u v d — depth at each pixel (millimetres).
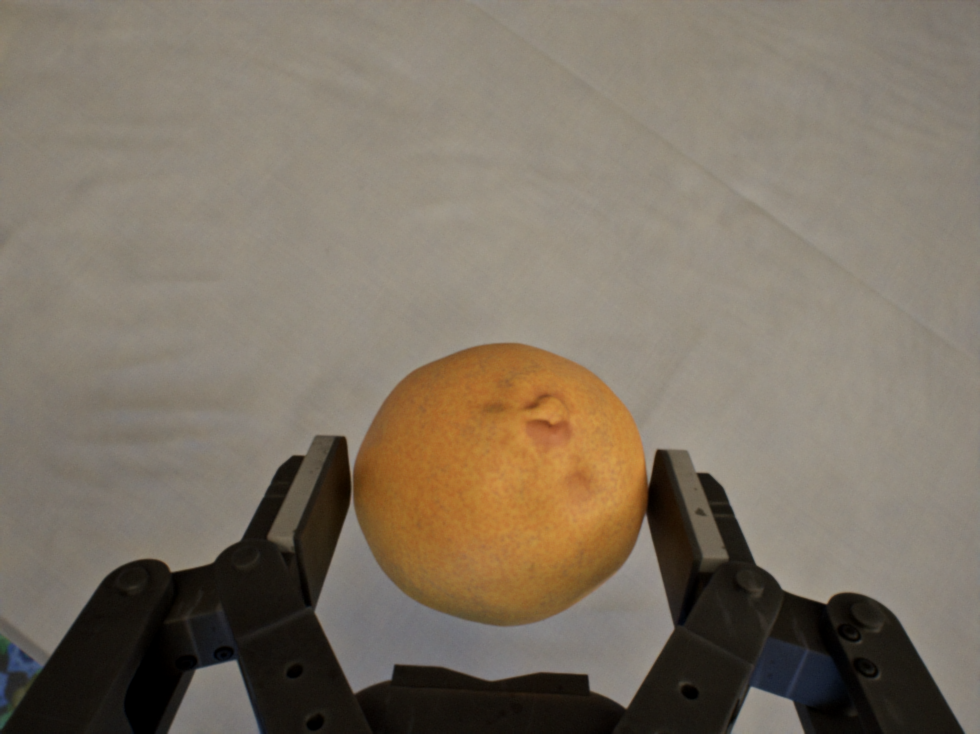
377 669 303
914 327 364
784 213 369
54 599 294
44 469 304
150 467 309
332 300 333
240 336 325
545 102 367
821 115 384
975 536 344
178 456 312
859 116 387
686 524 129
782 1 397
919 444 351
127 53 348
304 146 348
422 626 308
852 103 388
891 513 342
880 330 362
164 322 323
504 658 309
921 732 92
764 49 389
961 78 400
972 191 385
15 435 306
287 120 349
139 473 308
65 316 318
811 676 111
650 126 371
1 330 314
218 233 334
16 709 92
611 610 318
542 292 346
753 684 118
